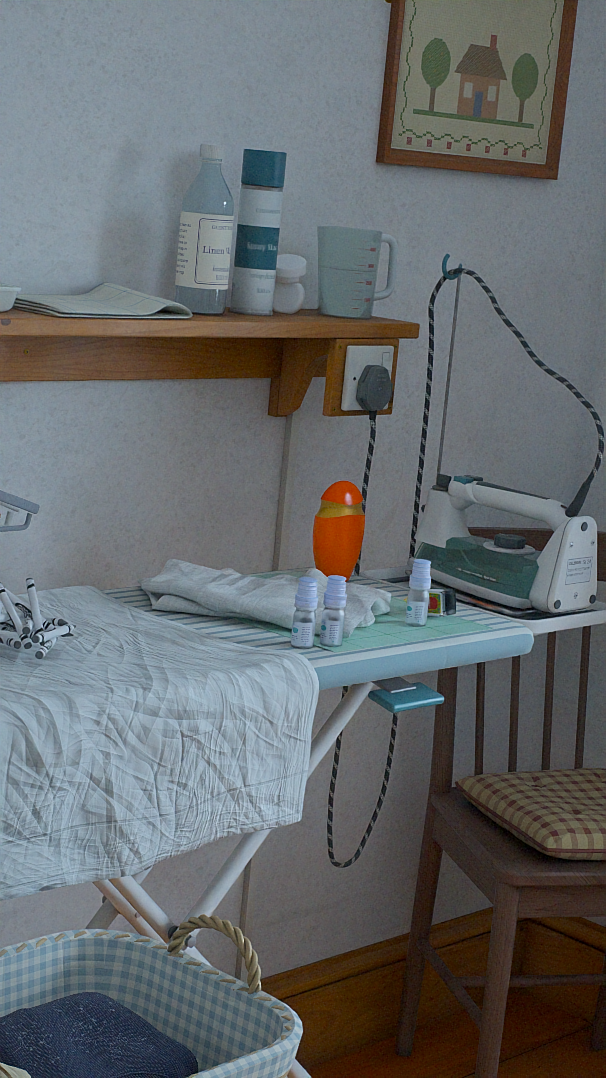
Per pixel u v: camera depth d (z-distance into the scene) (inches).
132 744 75.08
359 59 107.74
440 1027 128.14
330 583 84.74
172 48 98.37
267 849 115.26
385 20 108.56
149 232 99.68
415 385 116.36
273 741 79.74
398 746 121.94
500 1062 123.97
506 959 107.45
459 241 116.58
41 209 94.65
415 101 111.16
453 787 119.78
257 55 102.45
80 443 99.23
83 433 99.24
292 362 106.45
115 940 73.62
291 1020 67.76
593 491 128.83
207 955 113.43
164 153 99.35
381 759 121.02
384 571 103.96
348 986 121.77
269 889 116.09
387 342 104.02
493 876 107.20
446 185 114.79
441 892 128.05
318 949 120.37
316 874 118.84
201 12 99.22
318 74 105.79
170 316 93.50
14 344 94.18
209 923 71.25
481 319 119.43
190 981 71.70
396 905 124.97
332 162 107.85
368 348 102.53
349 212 109.56
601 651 129.25
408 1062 122.68
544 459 126.63
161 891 109.72
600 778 117.42
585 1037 128.68
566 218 123.30
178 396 103.28
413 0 109.43
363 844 109.62
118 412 100.59
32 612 79.08
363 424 113.83
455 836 115.29
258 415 107.69
